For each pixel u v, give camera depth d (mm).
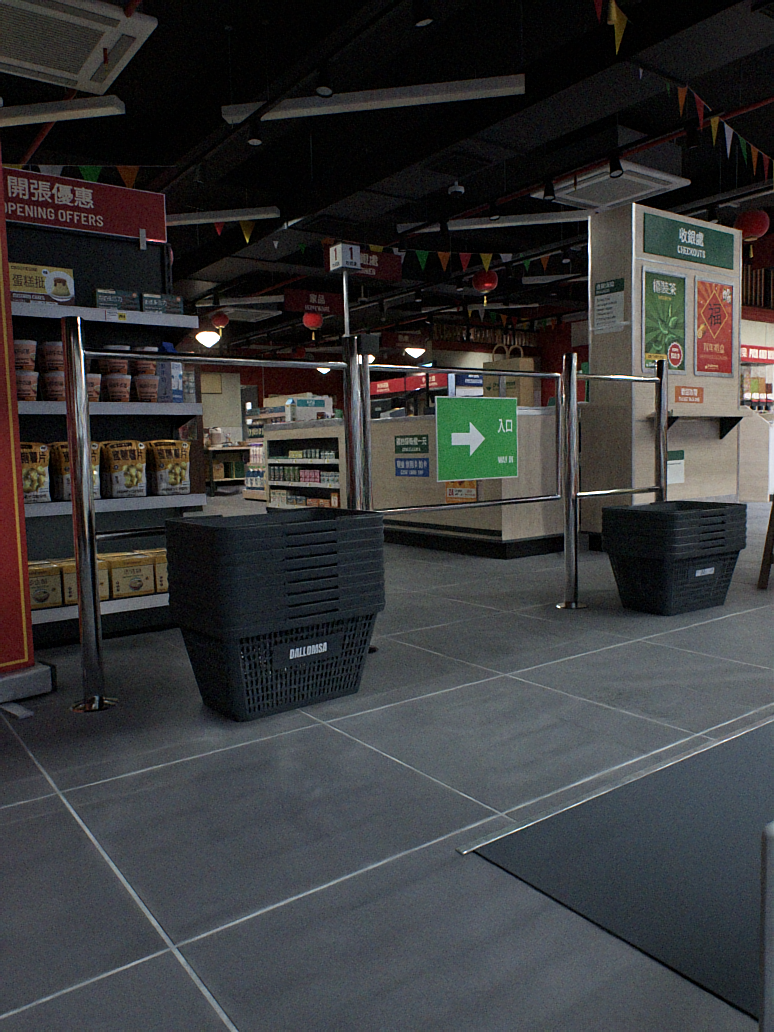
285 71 4647
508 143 5160
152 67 5291
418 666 2392
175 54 5126
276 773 1629
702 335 4882
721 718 1883
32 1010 951
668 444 4740
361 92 4638
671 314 4685
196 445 8719
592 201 7026
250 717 1947
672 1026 899
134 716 2004
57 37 4049
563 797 1485
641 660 2396
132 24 3944
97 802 1515
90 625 2063
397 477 5263
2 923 1130
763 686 2116
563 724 1869
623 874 1209
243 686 1912
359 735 1832
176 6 4574
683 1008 927
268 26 4768
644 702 2011
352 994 965
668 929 1071
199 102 5635
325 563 1990
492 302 11977
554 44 5122
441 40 5035
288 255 8435
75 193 2955
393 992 967
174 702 2108
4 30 3958
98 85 4588
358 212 6592
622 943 1050
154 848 1333
